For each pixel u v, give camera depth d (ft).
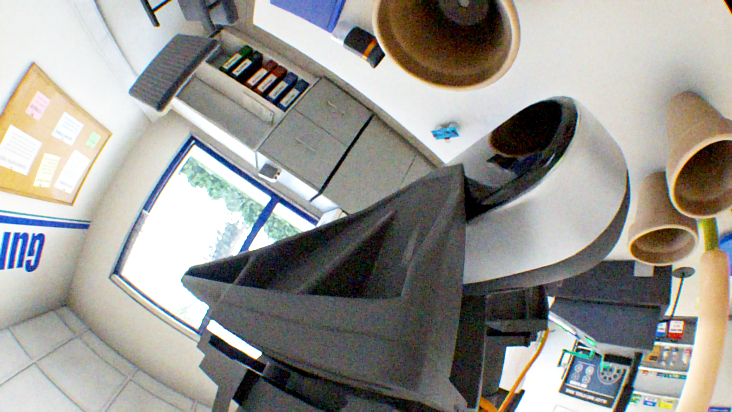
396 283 0.170
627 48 0.261
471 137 1.071
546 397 7.287
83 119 2.067
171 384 4.011
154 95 2.338
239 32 4.508
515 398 0.948
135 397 2.675
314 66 4.957
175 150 4.786
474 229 0.203
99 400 1.686
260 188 5.874
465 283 0.257
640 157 0.483
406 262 0.183
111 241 3.832
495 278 0.219
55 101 1.184
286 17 0.857
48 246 1.956
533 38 0.485
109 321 3.485
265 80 4.792
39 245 1.644
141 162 4.345
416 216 0.230
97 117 2.457
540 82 0.607
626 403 0.433
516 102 0.749
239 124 5.398
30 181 1.153
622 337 0.735
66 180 2.181
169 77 2.393
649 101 0.312
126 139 3.788
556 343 8.863
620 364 0.859
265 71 4.796
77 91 1.602
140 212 4.436
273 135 4.498
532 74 0.602
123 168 4.088
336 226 0.261
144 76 2.403
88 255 3.411
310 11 0.751
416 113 1.130
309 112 4.843
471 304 0.359
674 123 0.220
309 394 0.185
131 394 2.649
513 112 0.799
